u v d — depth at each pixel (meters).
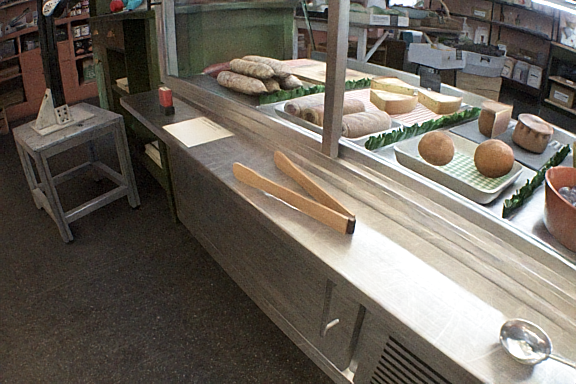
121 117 1.384
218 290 1.221
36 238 1.420
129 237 1.455
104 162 2.065
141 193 1.756
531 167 0.595
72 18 2.868
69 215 1.349
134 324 1.072
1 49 2.589
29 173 1.488
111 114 1.408
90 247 1.389
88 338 1.002
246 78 0.901
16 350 0.907
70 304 1.116
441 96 0.845
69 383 0.847
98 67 2.103
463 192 0.499
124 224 1.532
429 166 0.531
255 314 1.134
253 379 0.927
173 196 1.465
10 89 3.046
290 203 0.523
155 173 1.554
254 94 0.890
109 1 1.754
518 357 0.275
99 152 2.194
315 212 0.494
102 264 1.305
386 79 0.962
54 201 1.275
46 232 1.461
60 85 1.275
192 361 0.969
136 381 0.891
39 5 1.043
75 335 1.005
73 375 0.874
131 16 1.138
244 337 1.054
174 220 1.536
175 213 1.510
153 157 1.611
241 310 1.147
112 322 1.070
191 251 1.392
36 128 1.294
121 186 1.546
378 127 0.681
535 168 0.589
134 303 1.149
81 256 1.338
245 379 0.926
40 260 1.298
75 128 1.287
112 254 1.359
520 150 0.657
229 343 1.033
